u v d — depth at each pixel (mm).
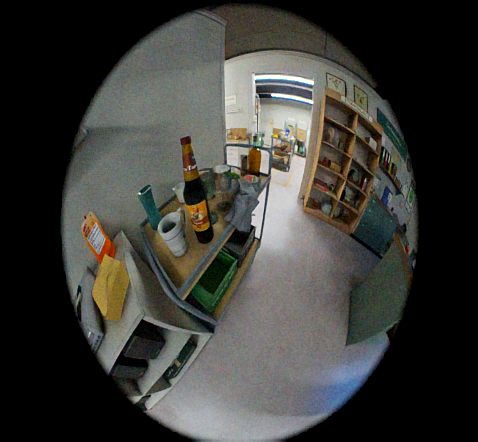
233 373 478
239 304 903
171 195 583
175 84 277
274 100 4629
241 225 431
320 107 925
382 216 600
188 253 327
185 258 315
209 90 478
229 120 1984
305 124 4505
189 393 263
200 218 286
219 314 651
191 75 310
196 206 260
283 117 5040
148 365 168
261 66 943
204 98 486
